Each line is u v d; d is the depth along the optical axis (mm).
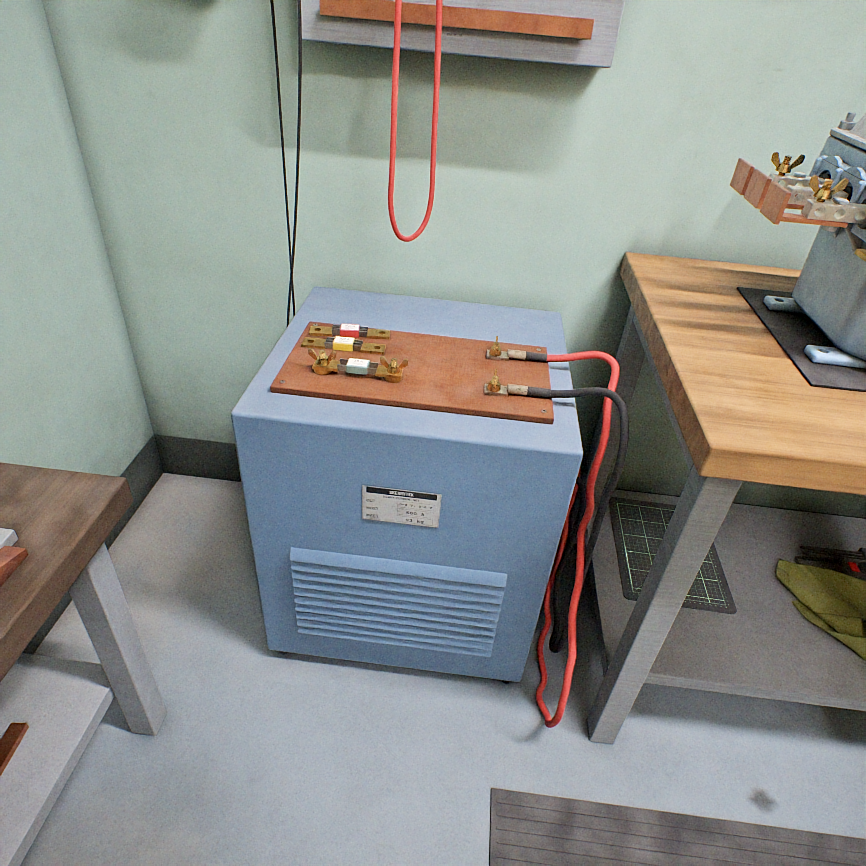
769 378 794
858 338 803
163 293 1311
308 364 949
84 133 1132
